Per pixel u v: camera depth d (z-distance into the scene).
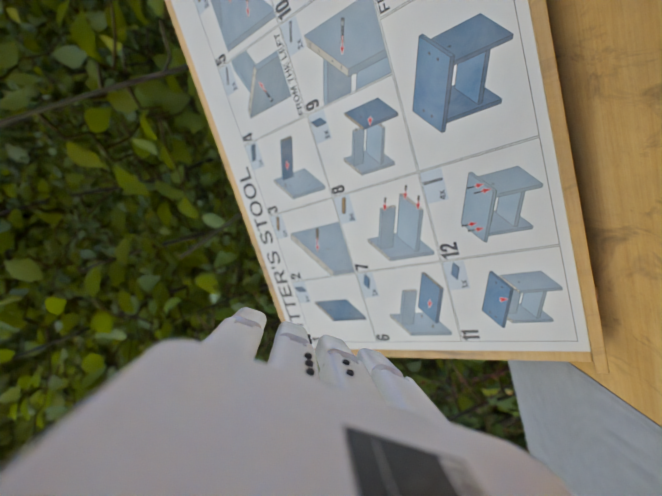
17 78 0.742
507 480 0.054
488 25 0.222
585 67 0.206
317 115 0.304
